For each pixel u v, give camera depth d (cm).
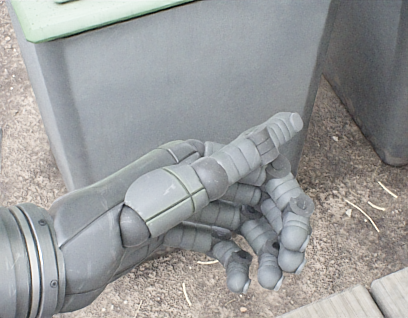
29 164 169.0
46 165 168.9
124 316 153.1
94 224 55.6
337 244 159.9
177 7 117.7
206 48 124.8
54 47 115.8
